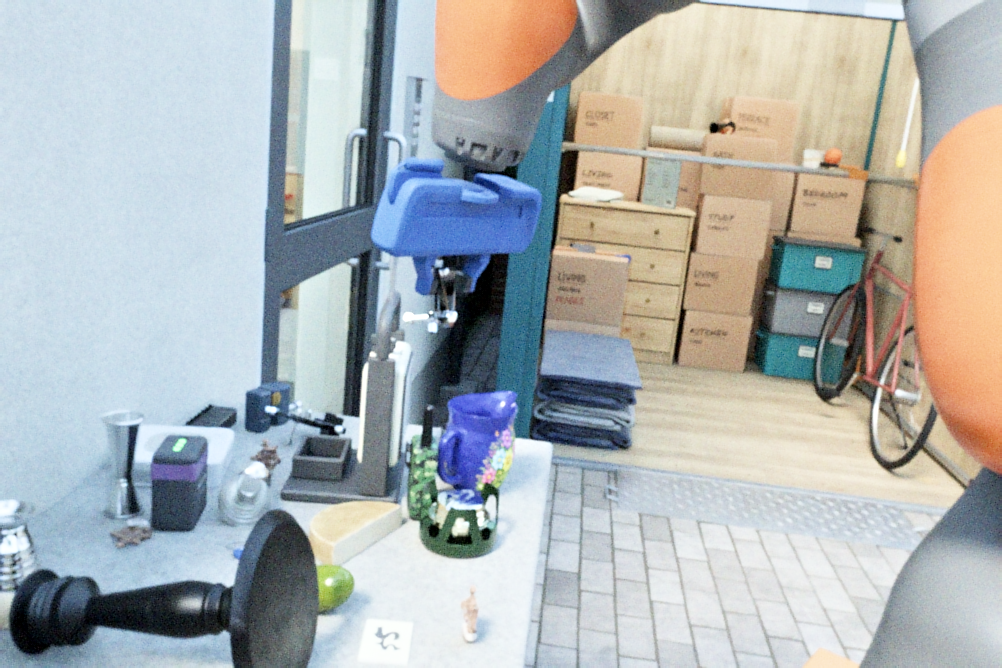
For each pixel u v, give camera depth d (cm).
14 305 92.6
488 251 90.5
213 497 110.0
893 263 505.1
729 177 502.0
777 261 524.1
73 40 97.3
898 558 299.2
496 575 97.8
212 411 134.2
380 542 102.7
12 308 92.4
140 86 112.8
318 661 79.2
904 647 55.8
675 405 444.3
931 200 51.0
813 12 310.7
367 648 81.4
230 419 133.7
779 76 565.1
